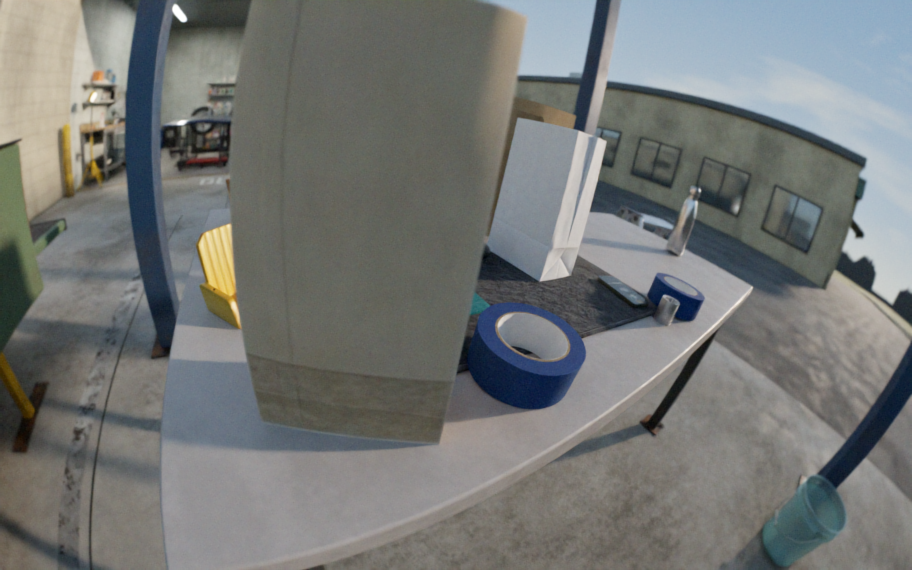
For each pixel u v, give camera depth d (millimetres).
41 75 1222
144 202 856
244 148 142
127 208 2430
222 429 214
